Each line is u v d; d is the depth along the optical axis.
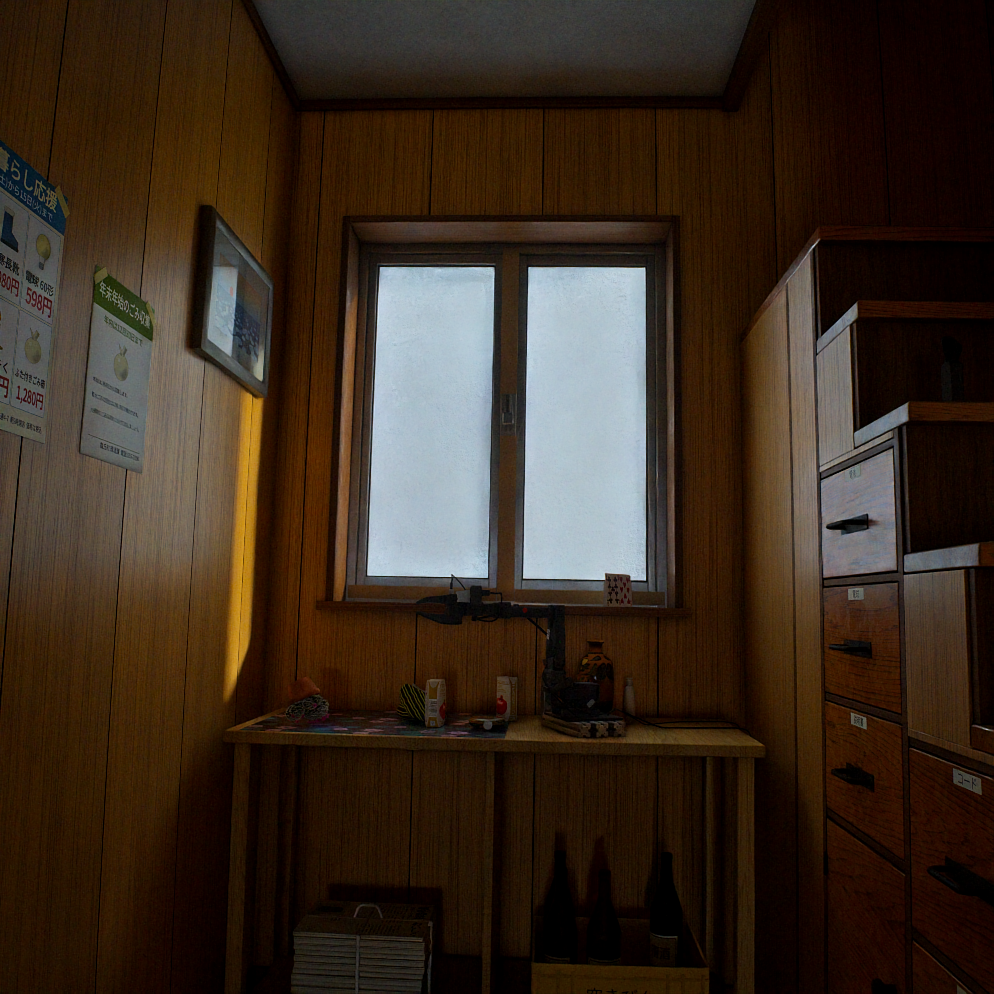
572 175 2.463
